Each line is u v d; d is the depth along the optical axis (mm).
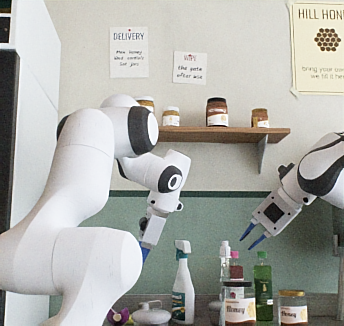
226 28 1959
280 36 1966
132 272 758
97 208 862
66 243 760
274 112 1906
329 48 1965
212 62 1929
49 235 776
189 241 1797
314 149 1045
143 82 1897
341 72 1949
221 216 1821
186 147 1861
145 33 1931
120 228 1791
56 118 1795
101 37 1921
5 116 1209
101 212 1798
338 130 1908
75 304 734
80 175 830
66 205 821
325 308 1768
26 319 1374
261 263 1798
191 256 1788
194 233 1803
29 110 1381
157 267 1774
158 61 1917
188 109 1888
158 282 1764
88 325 747
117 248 751
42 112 1554
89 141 869
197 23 1955
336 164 987
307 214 1841
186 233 1802
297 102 1919
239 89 1915
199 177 1843
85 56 1903
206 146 1866
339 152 991
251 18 1973
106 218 1795
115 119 985
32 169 1426
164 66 1914
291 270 1800
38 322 1529
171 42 1934
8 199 1181
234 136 1764
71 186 818
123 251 751
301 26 1975
